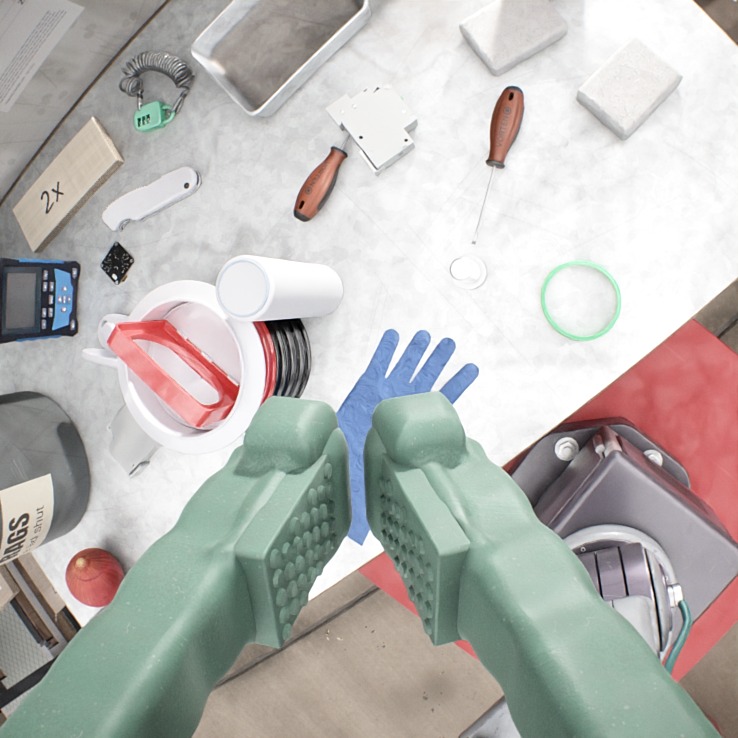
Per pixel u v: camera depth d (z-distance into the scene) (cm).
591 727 6.3
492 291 56.3
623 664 7.1
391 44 56.4
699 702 136.1
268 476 11.1
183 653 8.0
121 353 48.4
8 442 60.4
